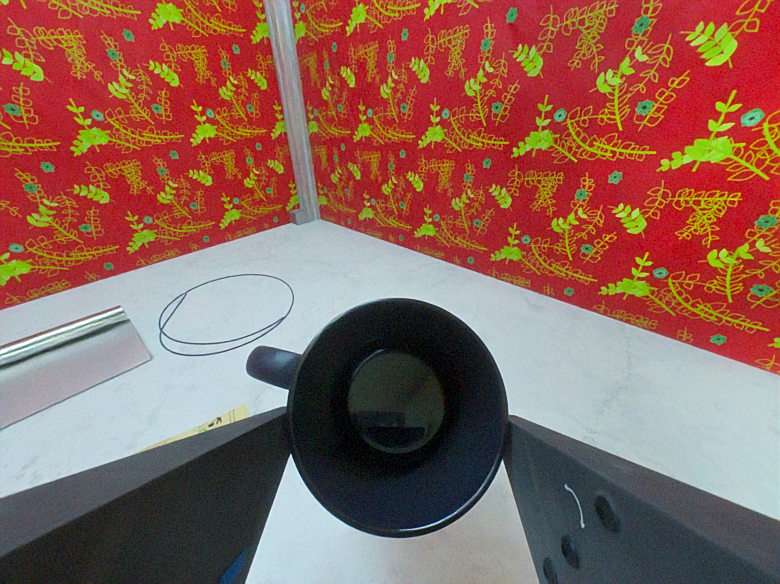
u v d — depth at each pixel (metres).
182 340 0.423
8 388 0.335
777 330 0.349
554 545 0.072
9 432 0.304
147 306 0.495
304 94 0.700
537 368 0.375
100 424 0.311
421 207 0.614
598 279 0.452
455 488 0.105
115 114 0.507
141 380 0.361
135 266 0.605
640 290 0.422
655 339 0.421
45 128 0.456
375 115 0.593
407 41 0.489
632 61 0.334
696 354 0.395
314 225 0.830
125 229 0.572
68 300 0.511
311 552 0.221
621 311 0.449
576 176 0.414
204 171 0.638
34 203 0.474
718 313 0.377
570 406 0.328
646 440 0.294
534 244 0.493
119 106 0.508
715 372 0.369
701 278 0.373
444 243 0.614
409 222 0.653
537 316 0.468
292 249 0.691
